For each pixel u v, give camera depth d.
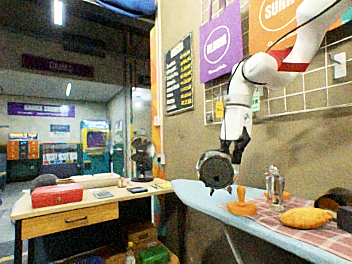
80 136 6.947
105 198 1.155
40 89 5.558
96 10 1.701
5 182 5.315
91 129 6.451
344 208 0.471
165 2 1.752
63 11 3.249
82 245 1.571
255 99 0.885
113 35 5.354
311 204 0.663
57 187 1.106
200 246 1.341
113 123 6.688
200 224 1.341
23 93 5.941
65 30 4.725
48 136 6.489
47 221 0.984
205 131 1.296
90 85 5.309
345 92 0.670
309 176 0.764
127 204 1.784
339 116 0.684
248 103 0.572
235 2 0.990
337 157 0.689
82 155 6.454
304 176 0.779
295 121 0.807
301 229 0.481
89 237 1.601
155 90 1.928
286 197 0.721
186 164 1.483
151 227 1.660
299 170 0.795
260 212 0.599
